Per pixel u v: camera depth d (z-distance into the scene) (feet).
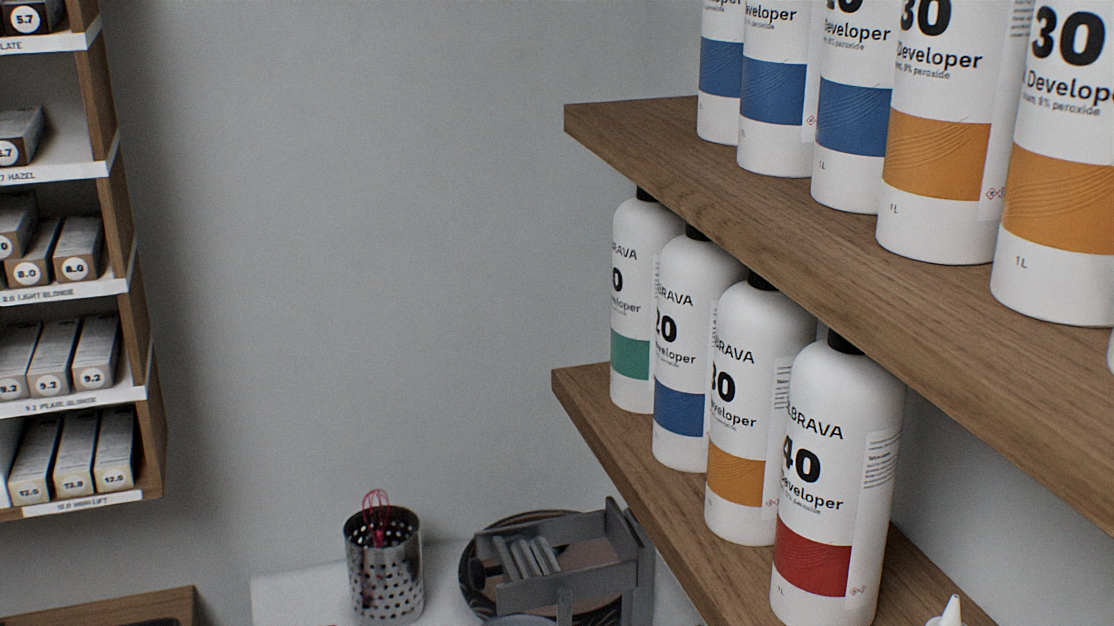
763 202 2.462
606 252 4.810
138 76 3.953
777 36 2.526
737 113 2.907
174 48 3.954
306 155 4.250
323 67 4.141
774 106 2.587
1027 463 1.527
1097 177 1.686
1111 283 1.746
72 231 3.814
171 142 4.077
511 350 4.855
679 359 3.201
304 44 4.087
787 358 2.745
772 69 2.559
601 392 3.857
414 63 4.239
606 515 3.471
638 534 3.307
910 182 2.051
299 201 4.311
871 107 2.273
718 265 3.074
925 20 1.939
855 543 2.497
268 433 4.653
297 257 4.396
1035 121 1.741
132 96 3.973
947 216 2.028
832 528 2.486
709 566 2.896
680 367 3.209
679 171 2.713
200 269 4.295
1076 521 2.356
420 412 4.836
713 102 2.939
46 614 4.616
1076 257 1.744
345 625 4.553
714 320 3.128
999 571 2.638
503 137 4.464
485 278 4.682
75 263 3.594
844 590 2.549
